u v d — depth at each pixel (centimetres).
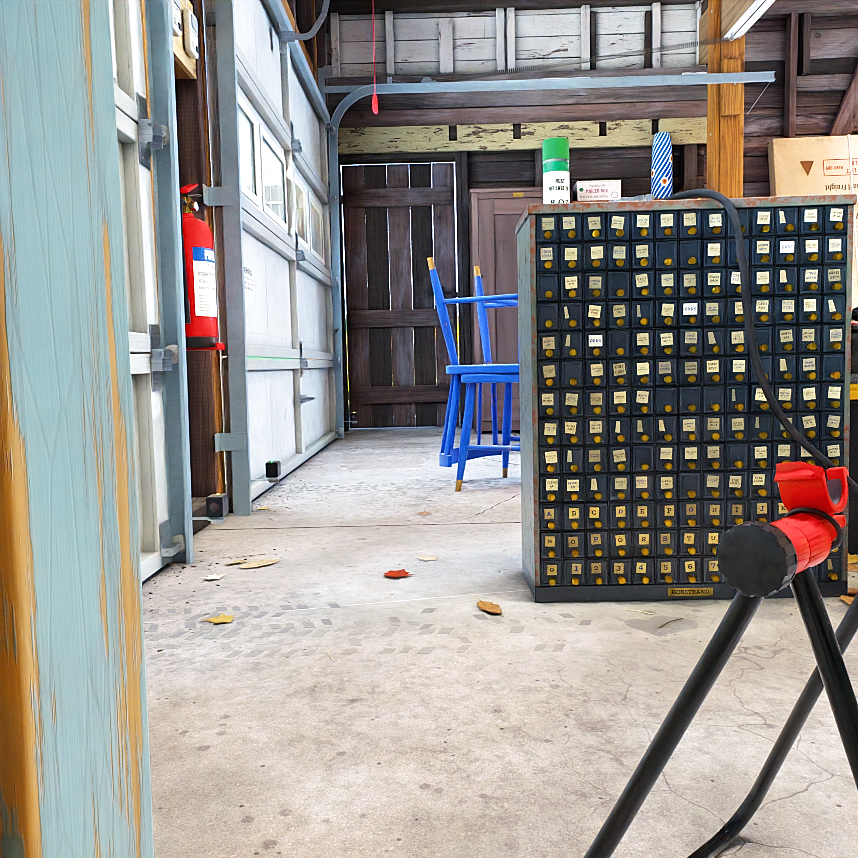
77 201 14.7
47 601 13.2
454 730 111.2
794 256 163.0
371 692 124.7
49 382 13.5
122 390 16.5
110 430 15.9
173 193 202.9
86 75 15.3
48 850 13.2
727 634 49.0
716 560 167.8
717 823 88.0
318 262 488.9
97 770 15.0
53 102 13.9
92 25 15.6
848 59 609.7
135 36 193.6
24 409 12.6
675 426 165.6
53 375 13.6
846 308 163.6
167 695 125.8
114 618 15.9
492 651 141.0
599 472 167.2
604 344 164.4
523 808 91.6
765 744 105.5
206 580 193.2
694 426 165.6
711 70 562.1
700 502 166.8
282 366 365.7
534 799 93.4
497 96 603.4
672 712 51.3
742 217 162.4
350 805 93.1
